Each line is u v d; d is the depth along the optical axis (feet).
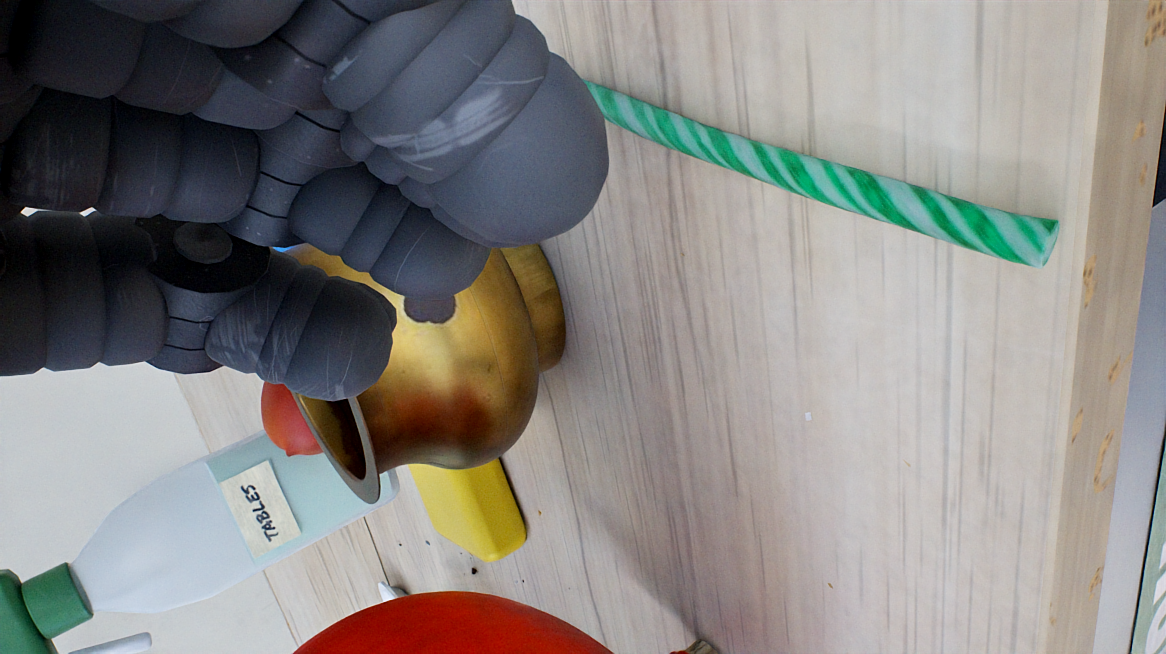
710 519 0.798
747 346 0.650
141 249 0.274
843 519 0.638
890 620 0.639
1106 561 0.771
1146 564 0.843
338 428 0.928
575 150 0.164
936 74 0.434
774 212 0.569
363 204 0.268
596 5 0.635
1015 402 0.473
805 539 0.687
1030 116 0.403
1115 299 0.449
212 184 0.247
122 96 0.191
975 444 0.508
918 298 0.500
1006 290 0.450
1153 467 0.780
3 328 0.249
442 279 0.282
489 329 0.750
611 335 0.813
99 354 0.274
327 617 2.293
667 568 0.914
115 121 0.225
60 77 0.176
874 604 0.647
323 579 2.254
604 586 1.081
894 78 0.454
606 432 0.903
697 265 0.661
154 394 2.005
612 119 0.637
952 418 0.514
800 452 0.648
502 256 0.794
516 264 0.837
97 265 0.265
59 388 1.879
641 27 0.604
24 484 1.887
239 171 0.249
